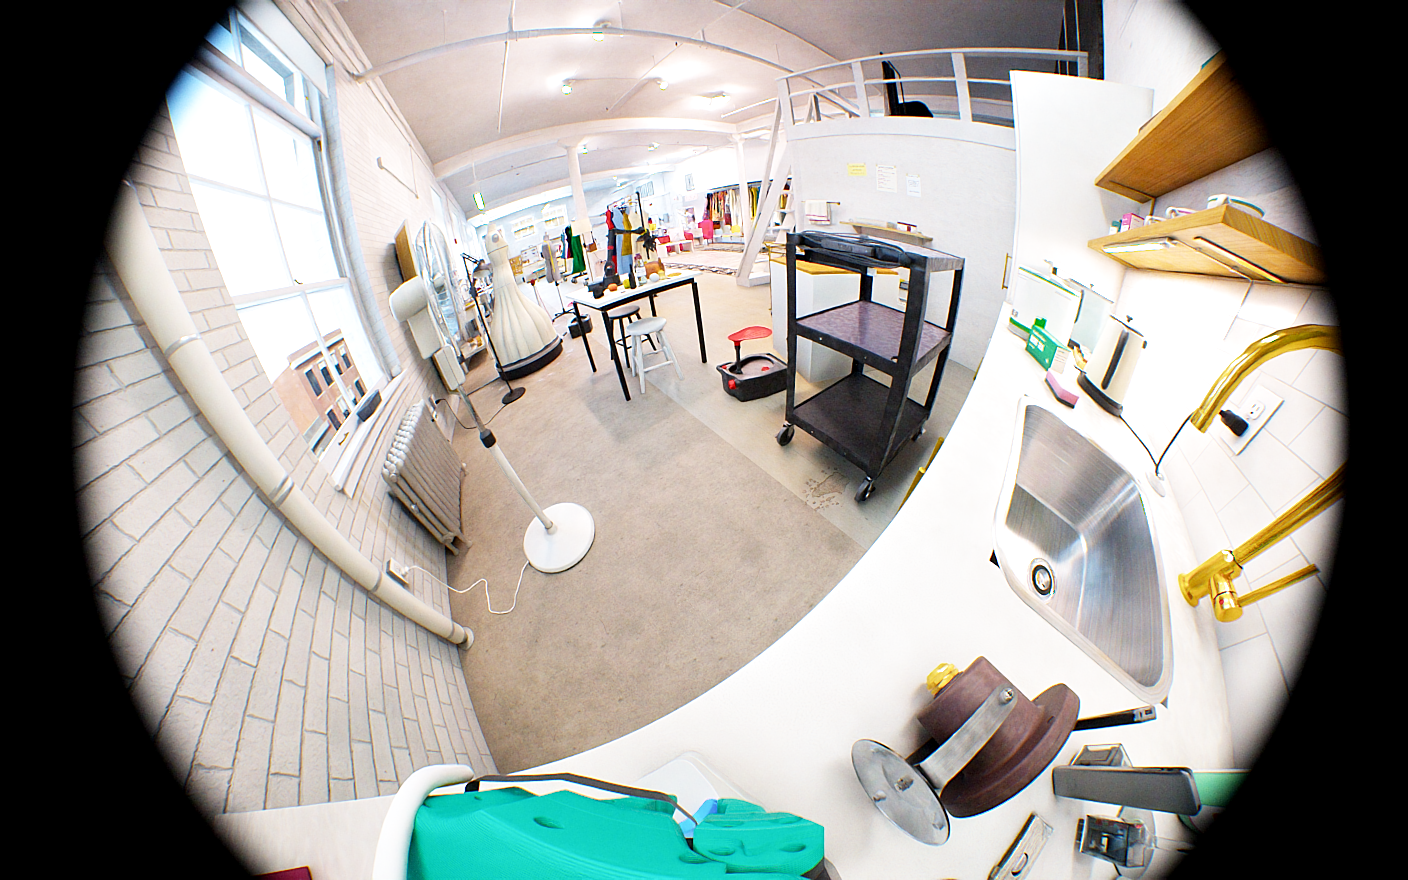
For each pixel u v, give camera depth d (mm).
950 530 209
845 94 2769
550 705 674
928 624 154
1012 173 782
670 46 1554
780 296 2103
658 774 83
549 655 844
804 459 1533
